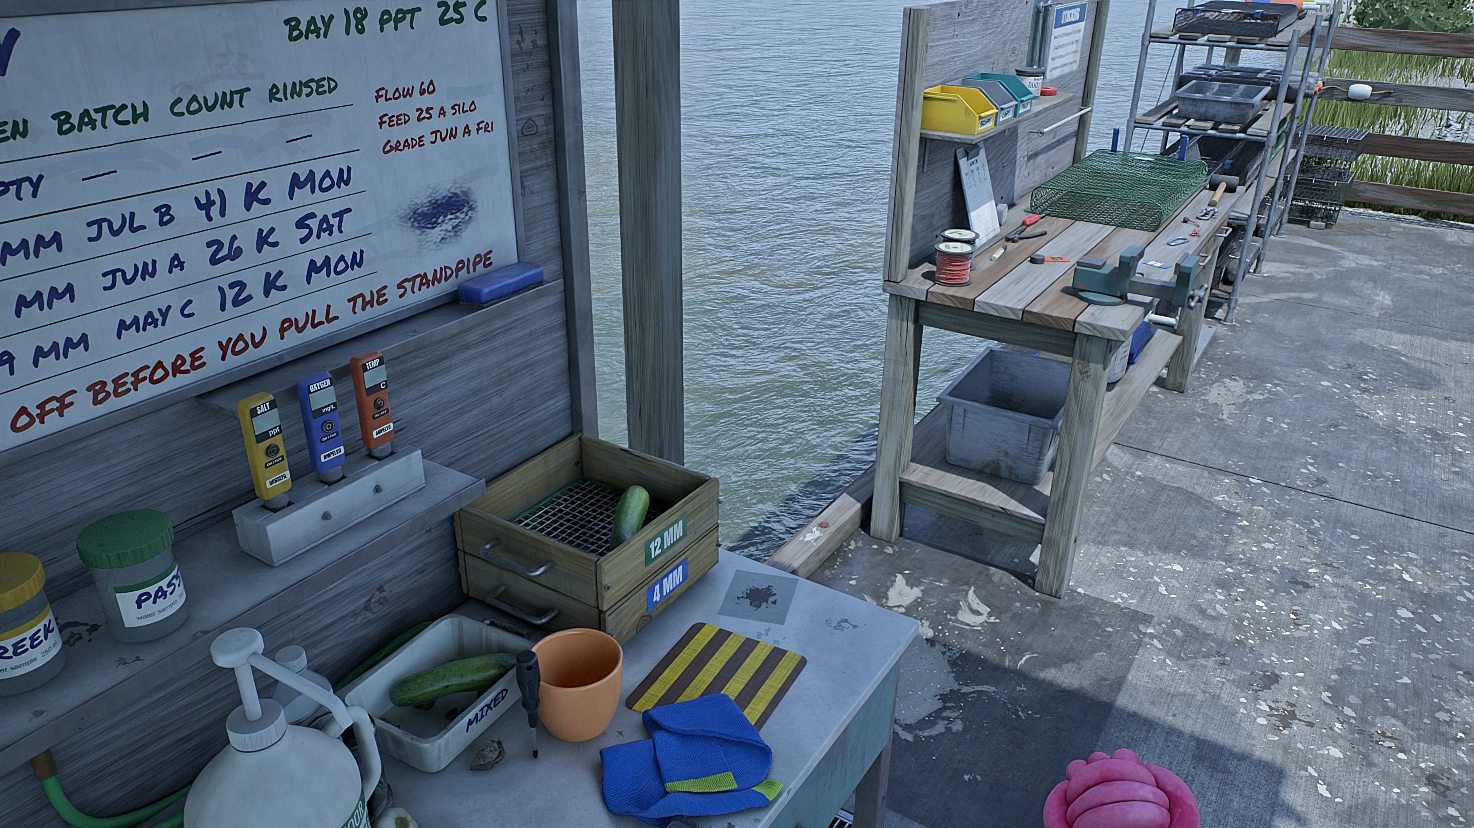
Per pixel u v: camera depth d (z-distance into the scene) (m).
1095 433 2.896
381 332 1.292
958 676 2.774
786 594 1.577
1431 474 3.828
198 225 1.066
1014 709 2.662
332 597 1.353
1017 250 3.288
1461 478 3.804
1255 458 3.922
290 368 1.188
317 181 1.172
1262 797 2.407
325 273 1.211
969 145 3.274
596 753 1.274
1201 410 4.299
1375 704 2.698
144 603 0.968
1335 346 4.967
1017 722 2.619
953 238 3.044
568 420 1.685
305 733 0.993
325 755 0.987
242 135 1.083
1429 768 2.497
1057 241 3.386
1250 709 2.674
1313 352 4.894
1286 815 2.359
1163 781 2.101
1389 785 2.446
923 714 2.638
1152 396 4.417
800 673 1.414
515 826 1.171
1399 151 6.866
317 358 1.215
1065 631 2.955
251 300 1.138
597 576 1.361
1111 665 2.824
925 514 3.521
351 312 1.256
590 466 1.689
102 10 0.937
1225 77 5.766
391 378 1.346
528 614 1.420
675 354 2.039
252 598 1.052
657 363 2.001
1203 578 3.203
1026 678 2.771
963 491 3.164
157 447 1.097
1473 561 3.310
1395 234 6.766
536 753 1.260
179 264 1.059
